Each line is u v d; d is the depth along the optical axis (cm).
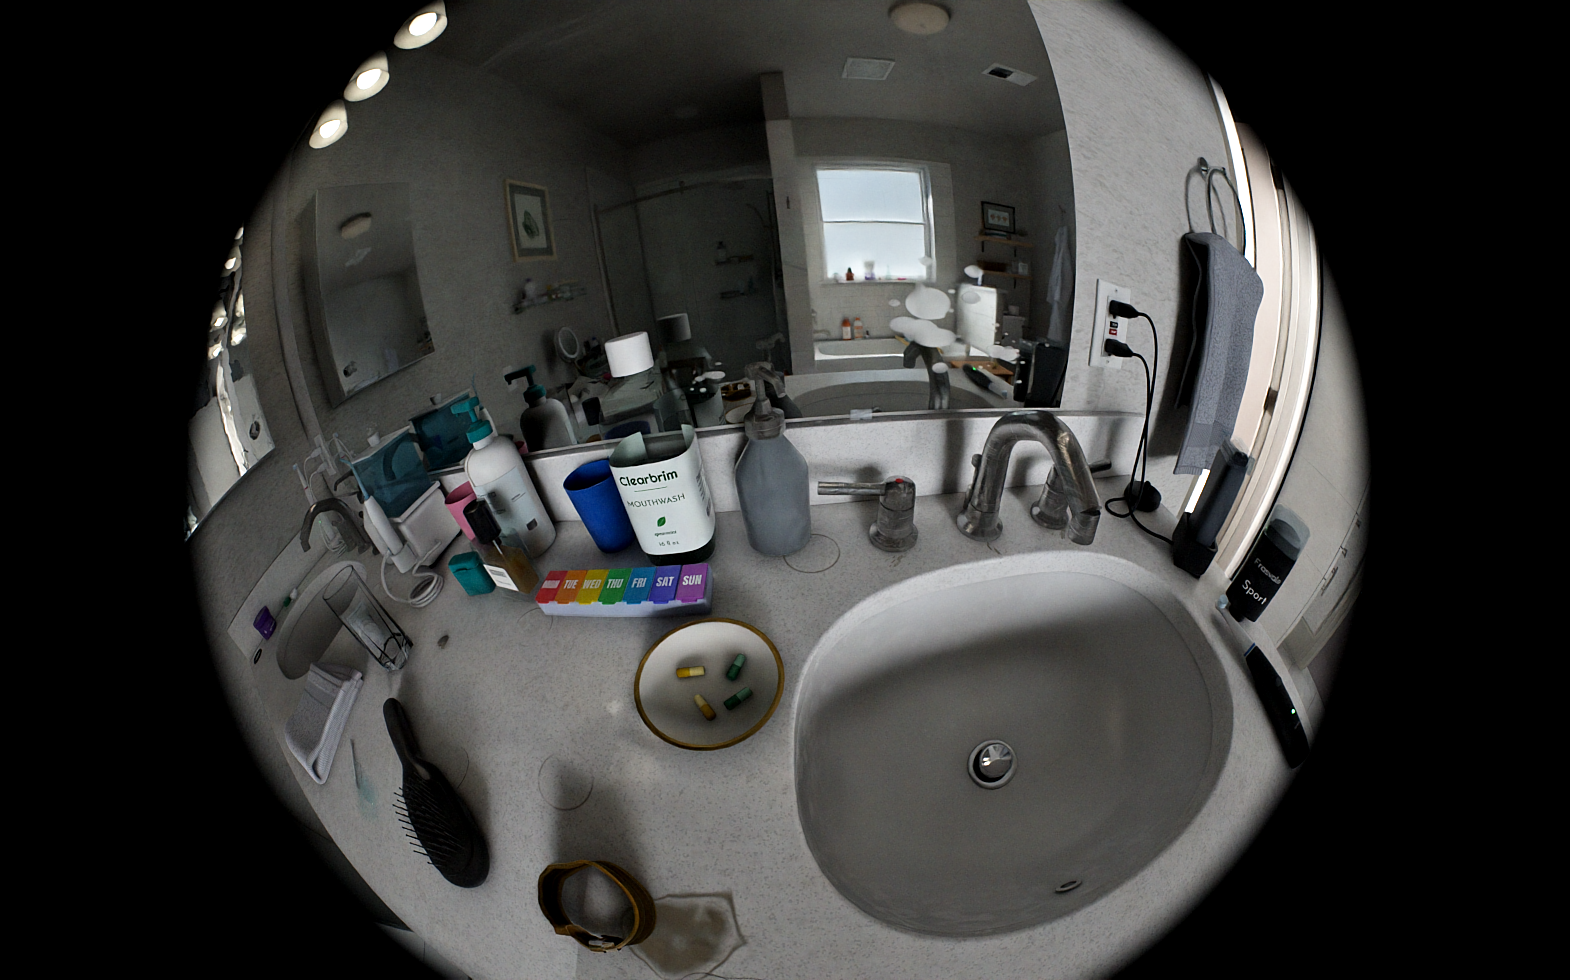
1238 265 14.2
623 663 26.6
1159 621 23.4
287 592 26.7
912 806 25.8
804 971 6.7
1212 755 8.1
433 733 17.7
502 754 18.1
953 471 40.1
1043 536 33.1
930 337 33.2
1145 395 34.4
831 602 30.7
